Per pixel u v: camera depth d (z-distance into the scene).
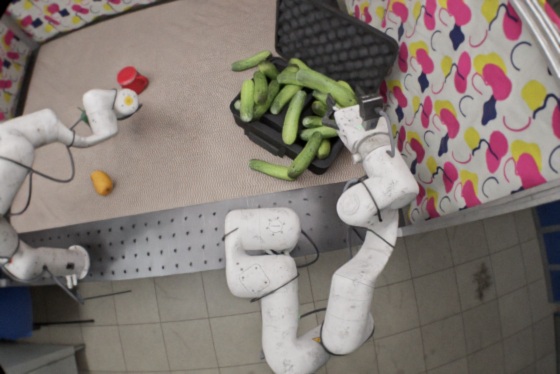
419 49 0.675
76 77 1.053
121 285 1.650
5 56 0.937
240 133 0.993
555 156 0.337
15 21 0.930
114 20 1.134
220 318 1.627
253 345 1.593
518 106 0.392
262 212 0.626
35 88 1.044
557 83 0.273
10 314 0.949
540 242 1.739
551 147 0.346
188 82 1.041
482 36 0.436
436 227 0.676
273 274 0.586
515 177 0.434
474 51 0.471
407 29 0.694
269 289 0.583
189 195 0.938
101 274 0.869
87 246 0.886
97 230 0.901
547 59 0.278
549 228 1.632
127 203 0.926
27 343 1.393
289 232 0.610
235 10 1.137
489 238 1.768
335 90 0.631
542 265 1.721
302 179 0.958
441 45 0.581
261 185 0.950
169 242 0.900
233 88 1.036
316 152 0.843
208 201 0.934
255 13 1.133
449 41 0.548
